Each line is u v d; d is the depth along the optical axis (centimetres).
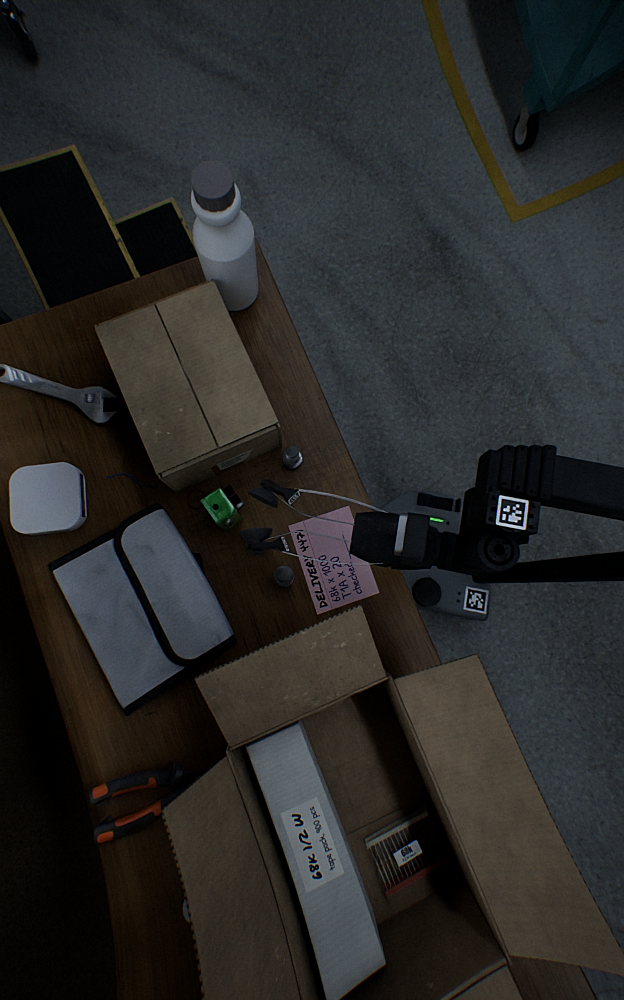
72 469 77.0
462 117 180.2
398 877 70.8
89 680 74.9
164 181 172.7
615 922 139.6
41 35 178.6
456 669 60.8
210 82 179.4
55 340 83.7
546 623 151.3
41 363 83.0
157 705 74.6
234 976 52.8
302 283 167.9
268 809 65.3
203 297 74.0
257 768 66.0
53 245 114.5
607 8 140.2
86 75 177.6
